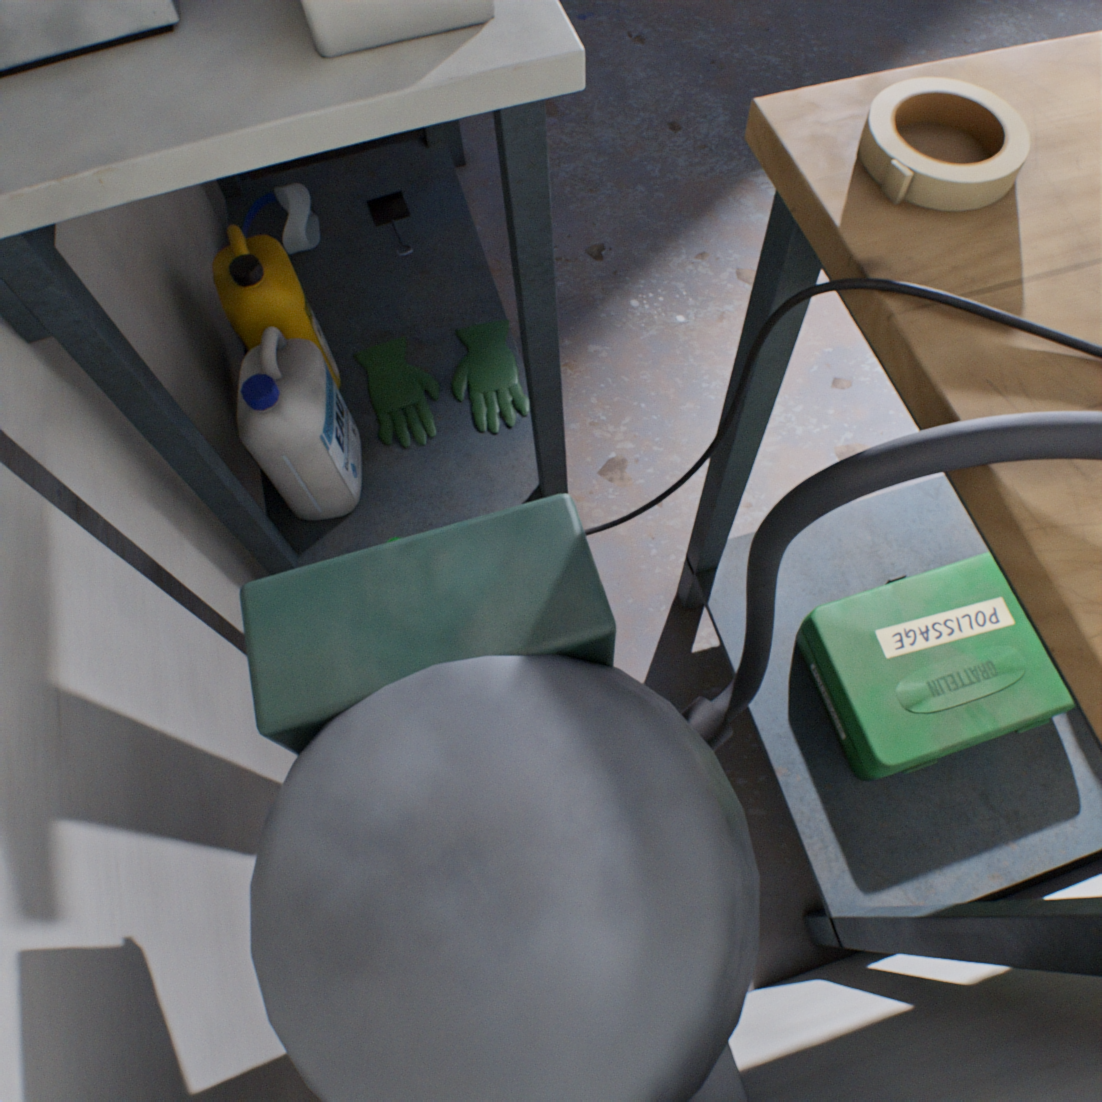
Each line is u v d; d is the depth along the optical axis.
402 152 1.649
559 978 0.397
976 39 2.007
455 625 0.503
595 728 0.463
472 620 0.504
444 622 0.504
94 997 0.545
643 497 1.447
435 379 1.384
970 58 0.577
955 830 1.028
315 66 0.602
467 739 0.456
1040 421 0.399
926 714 0.998
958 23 2.039
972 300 0.474
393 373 1.383
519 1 0.629
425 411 1.344
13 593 0.593
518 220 0.751
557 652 0.501
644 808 0.440
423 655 0.495
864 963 1.011
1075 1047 0.457
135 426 0.838
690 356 1.581
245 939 0.822
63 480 0.718
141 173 0.576
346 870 0.427
